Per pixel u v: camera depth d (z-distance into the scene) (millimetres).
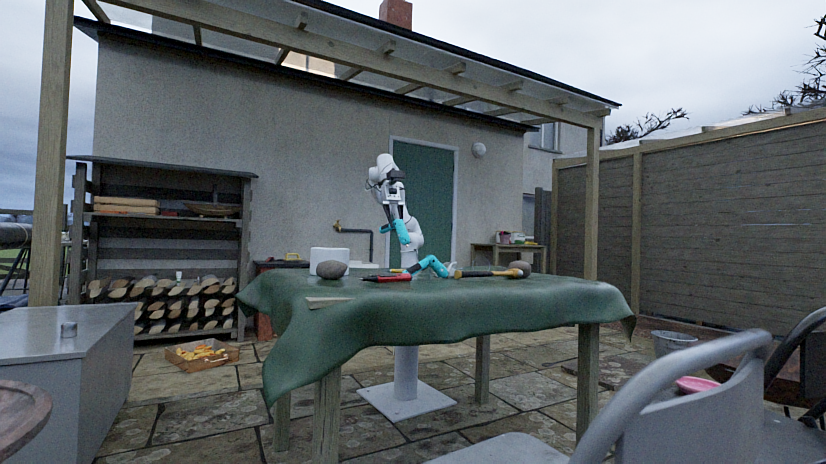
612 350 3075
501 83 9328
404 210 2047
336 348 889
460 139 4535
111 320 1536
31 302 1844
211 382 2149
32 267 1847
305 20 2393
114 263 2925
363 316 935
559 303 1249
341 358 899
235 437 1581
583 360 1445
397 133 4124
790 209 3546
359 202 3906
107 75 2910
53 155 1886
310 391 2072
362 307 927
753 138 3813
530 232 10156
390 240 4082
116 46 2938
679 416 345
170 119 3108
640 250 4776
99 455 1424
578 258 5581
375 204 3993
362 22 7269
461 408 1925
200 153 3211
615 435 308
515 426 1754
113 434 1573
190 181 3174
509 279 1520
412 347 1978
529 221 10140
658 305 4557
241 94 3368
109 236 2901
